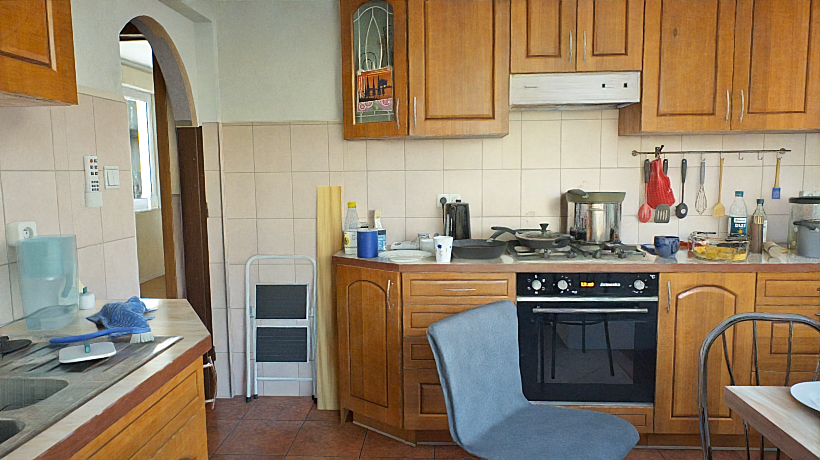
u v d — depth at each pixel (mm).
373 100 2614
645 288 2268
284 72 2841
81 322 1454
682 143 2752
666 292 2267
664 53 2417
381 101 2592
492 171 2823
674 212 2790
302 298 2914
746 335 2266
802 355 2264
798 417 992
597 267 2253
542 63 2452
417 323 2344
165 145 2906
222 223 2893
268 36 2826
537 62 2452
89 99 1793
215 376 1396
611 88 2464
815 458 862
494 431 1671
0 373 1080
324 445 2466
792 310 2244
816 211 2471
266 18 2818
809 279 2228
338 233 2851
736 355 2277
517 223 2843
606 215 2510
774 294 2243
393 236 2888
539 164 2805
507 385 1835
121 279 1966
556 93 2481
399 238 2888
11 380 1060
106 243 1879
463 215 2692
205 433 1346
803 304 2239
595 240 2526
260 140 2877
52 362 1164
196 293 2931
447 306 2328
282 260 2938
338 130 2848
